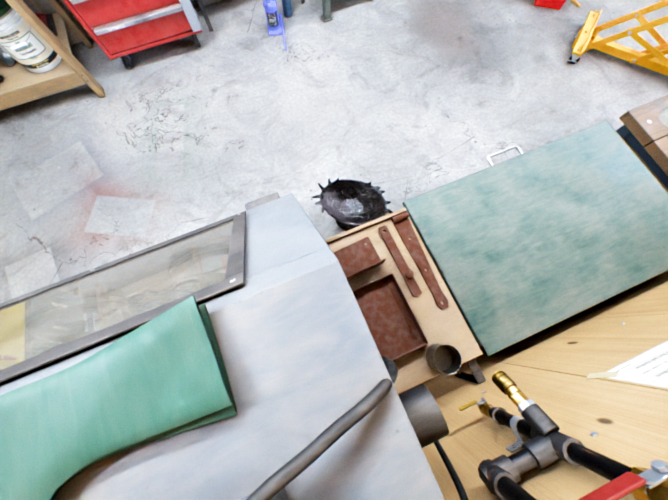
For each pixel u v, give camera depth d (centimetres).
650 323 66.2
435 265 90.0
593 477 33.2
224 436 27.8
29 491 25.0
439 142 205.2
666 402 39.8
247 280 35.1
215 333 30.5
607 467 29.9
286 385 29.0
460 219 92.5
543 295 85.5
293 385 29.0
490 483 35.1
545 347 79.9
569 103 214.1
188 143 206.2
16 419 26.7
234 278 34.8
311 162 201.2
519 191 95.2
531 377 65.4
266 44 232.4
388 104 214.8
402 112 212.7
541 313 84.0
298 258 36.1
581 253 89.1
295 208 55.0
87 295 67.3
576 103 214.0
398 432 27.8
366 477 26.7
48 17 209.7
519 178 96.6
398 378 73.2
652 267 87.7
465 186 95.8
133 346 28.3
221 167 200.5
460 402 68.7
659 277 98.0
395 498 26.3
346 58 227.7
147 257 65.7
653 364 49.8
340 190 171.1
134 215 190.6
